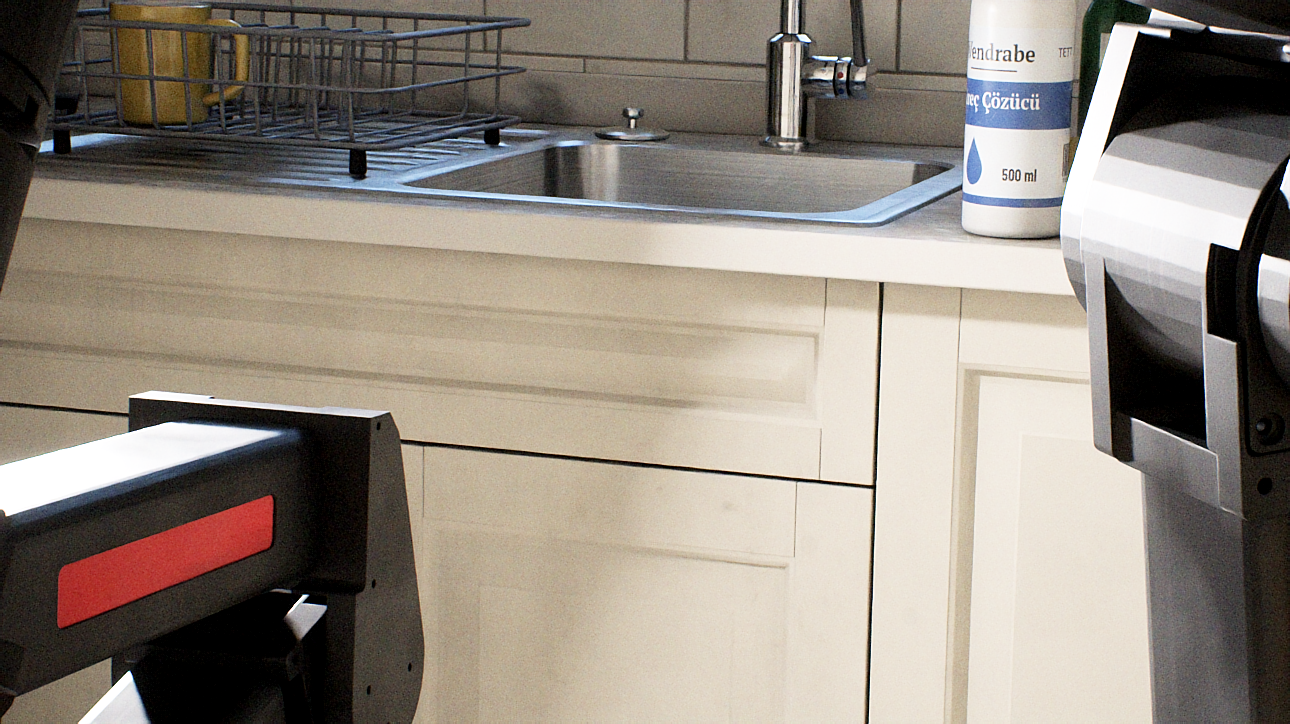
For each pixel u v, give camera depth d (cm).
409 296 188.6
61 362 198.3
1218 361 45.0
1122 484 174.4
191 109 210.5
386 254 188.5
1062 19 171.4
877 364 178.6
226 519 76.9
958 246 171.1
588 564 188.1
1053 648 177.7
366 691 83.3
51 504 68.4
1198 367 46.9
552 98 242.5
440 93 245.9
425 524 191.1
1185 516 48.1
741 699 185.7
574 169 227.1
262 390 193.4
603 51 242.7
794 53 224.5
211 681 80.7
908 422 178.2
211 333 194.2
